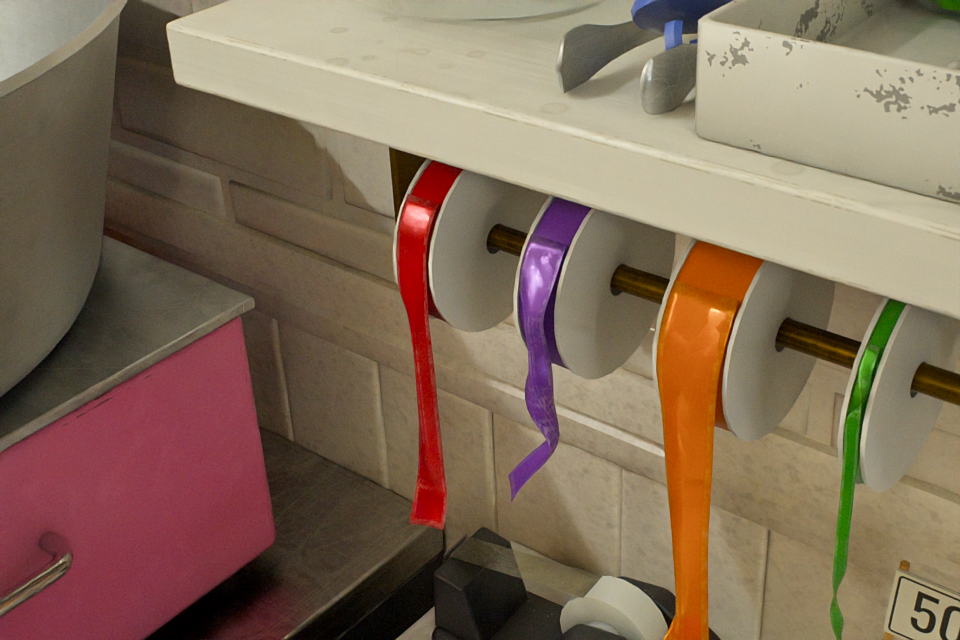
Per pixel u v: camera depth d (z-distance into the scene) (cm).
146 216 94.0
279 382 92.9
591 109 40.2
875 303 59.0
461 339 77.7
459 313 53.5
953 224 32.8
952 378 42.9
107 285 75.5
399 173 54.8
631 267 50.3
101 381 66.9
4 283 60.0
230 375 74.6
